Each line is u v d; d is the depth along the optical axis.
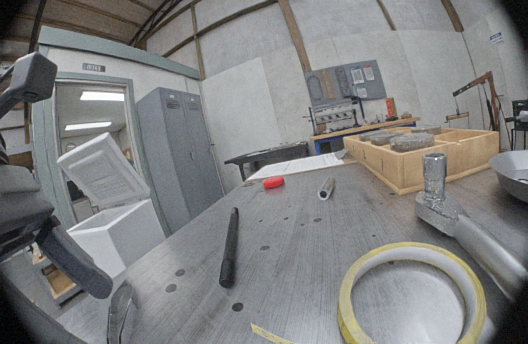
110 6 1.989
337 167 0.419
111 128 3.614
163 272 0.146
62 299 0.606
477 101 1.430
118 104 2.558
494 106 1.004
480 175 0.120
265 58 2.558
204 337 0.072
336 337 0.058
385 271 0.090
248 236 0.201
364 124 2.007
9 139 1.363
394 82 2.029
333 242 0.148
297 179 0.407
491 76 0.894
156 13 2.997
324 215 0.205
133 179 0.988
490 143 0.112
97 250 0.586
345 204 0.216
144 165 1.724
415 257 0.082
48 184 0.671
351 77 2.223
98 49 1.071
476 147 0.126
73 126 2.168
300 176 0.427
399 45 1.837
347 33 2.160
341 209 0.207
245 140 2.941
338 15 2.107
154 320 0.082
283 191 0.344
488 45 0.766
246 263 0.149
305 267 0.126
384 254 0.092
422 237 0.101
